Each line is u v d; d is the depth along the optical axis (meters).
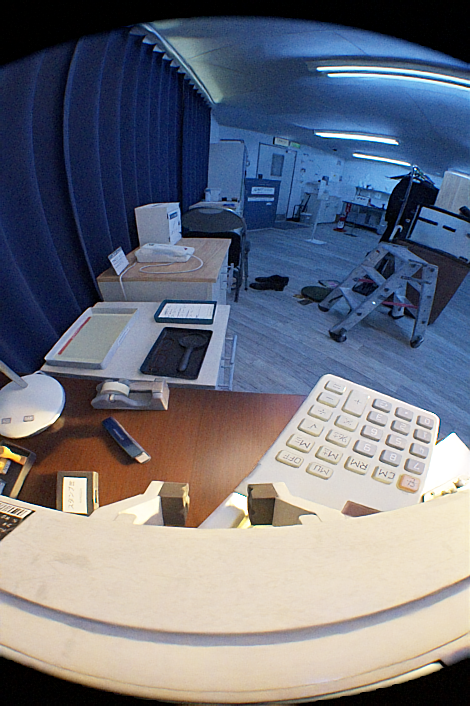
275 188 3.344
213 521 0.083
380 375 1.441
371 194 4.765
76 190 0.585
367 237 4.572
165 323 0.771
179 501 0.080
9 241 0.434
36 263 0.542
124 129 0.555
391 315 1.973
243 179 2.327
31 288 0.576
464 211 1.072
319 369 1.458
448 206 1.323
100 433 0.378
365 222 5.238
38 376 0.433
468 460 0.467
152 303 0.859
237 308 1.908
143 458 0.348
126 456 0.352
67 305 0.709
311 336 1.691
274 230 4.101
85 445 0.358
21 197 0.367
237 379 1.374
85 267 0.766
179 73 0.466
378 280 1.364
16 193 0.348
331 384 0.171
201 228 1.478
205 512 0.294
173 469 0.343
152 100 0.535
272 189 3.327
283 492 0.086
